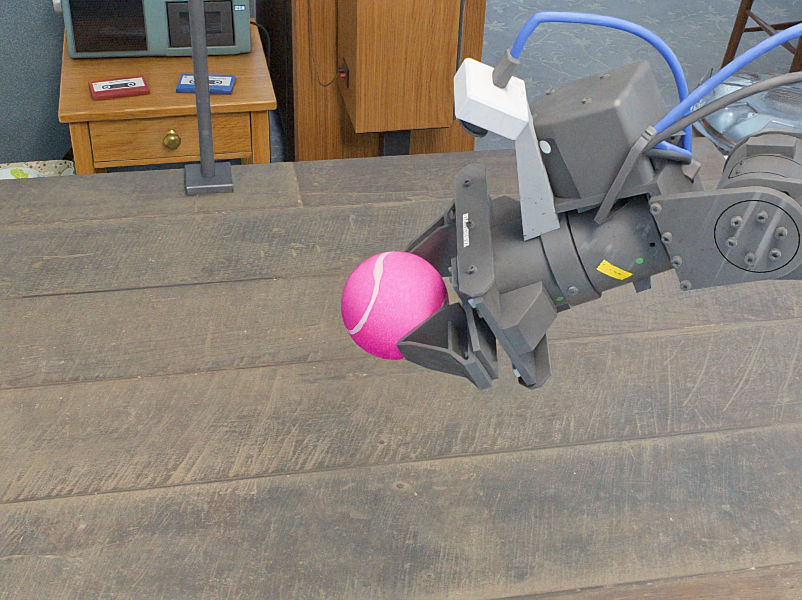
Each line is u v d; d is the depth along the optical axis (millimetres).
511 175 1551
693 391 1203
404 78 2300
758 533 1046
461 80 600
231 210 1457
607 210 622
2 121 2423
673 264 619
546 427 1151
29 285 1315
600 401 1185
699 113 577
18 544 1007
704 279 620
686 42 3764
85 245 1383
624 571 1005
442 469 1099
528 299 652
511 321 647
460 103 589
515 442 1132
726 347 1265
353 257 1382
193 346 1236
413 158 1580
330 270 1358
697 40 3780
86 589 970
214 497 1060
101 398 1164
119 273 1339
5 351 1219
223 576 986
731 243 600
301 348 1239
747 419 1170
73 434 1120
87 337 1242
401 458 1109
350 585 983
